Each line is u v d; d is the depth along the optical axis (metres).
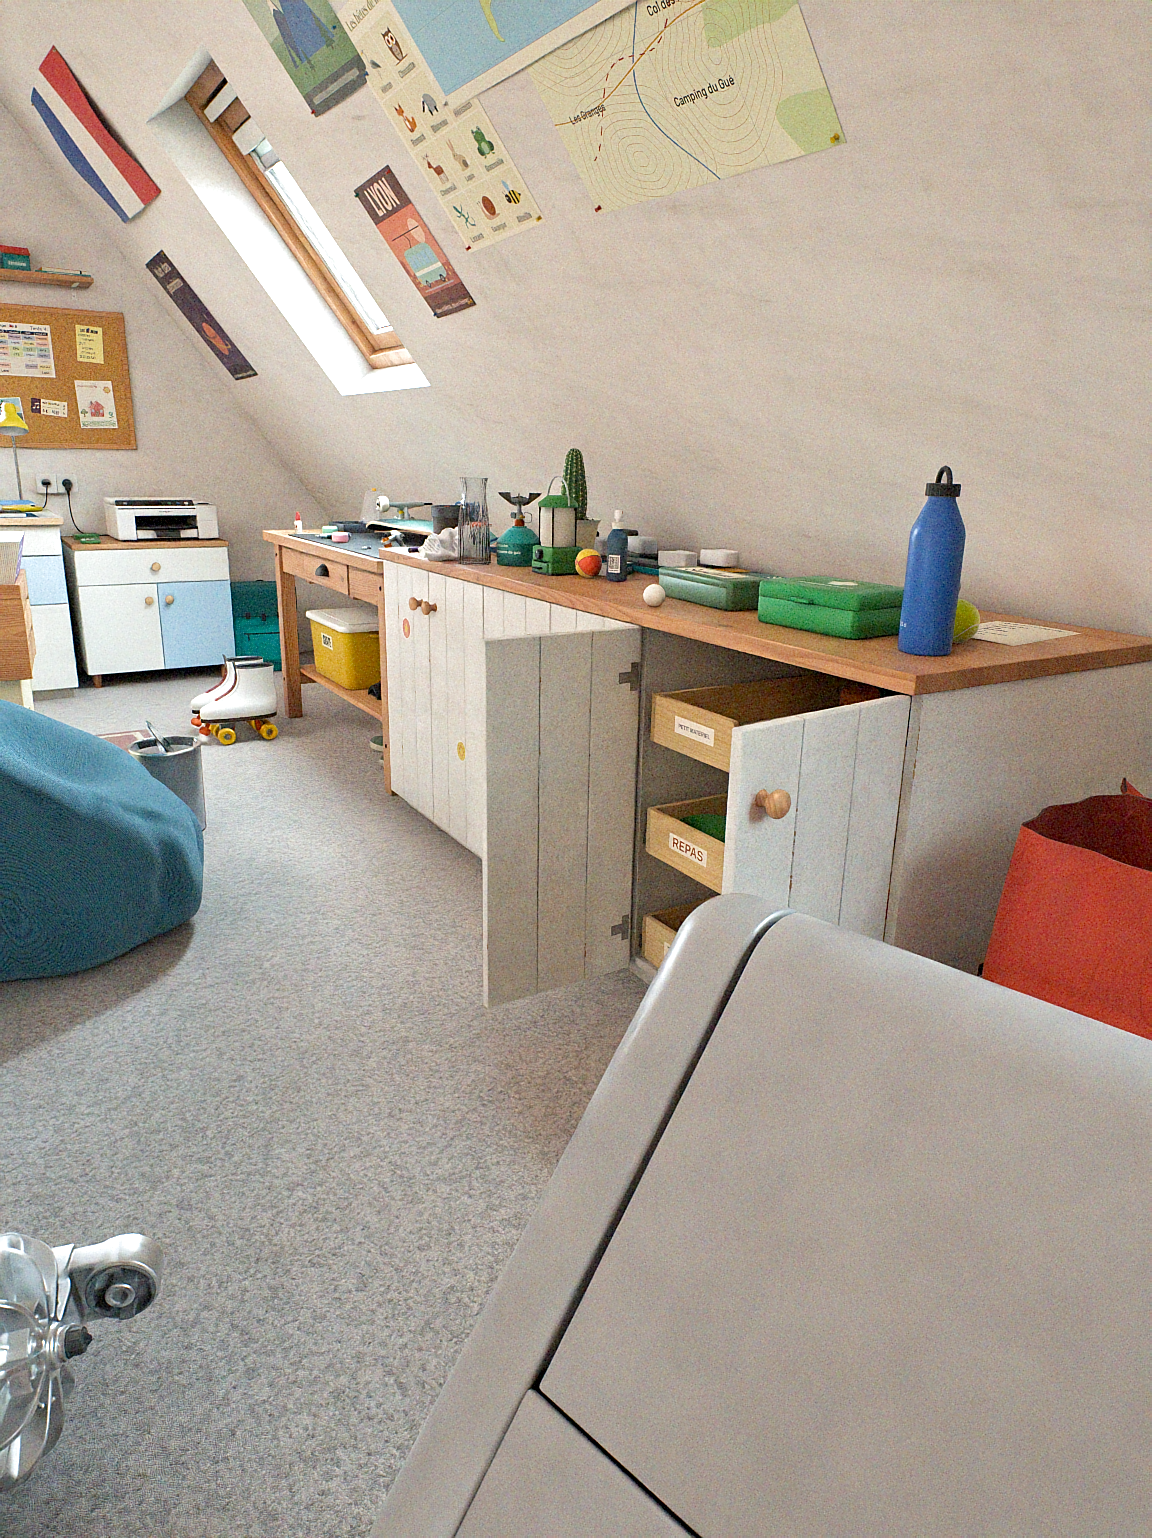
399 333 2.949
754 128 1.502
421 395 3.167
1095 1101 0.308
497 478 3.210
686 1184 0.361
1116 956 1.156
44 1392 0.984
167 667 4.537
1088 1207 0.295
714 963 0.399
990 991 0.350
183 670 4.852
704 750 1.762
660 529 2.656
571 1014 1.945
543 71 1.736
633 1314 0.348
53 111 3.682
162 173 3.393
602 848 1.908
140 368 4.625
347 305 3.560
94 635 4.349
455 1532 0.344
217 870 2.572
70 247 4.372
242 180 3.358
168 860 2.113
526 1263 0.379
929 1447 0.287
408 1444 1.097
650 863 1.996
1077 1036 0.325
